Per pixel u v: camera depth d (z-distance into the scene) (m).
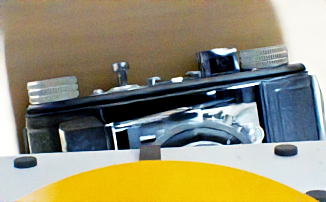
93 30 0.329
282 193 0.108
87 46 0.329
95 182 0.106
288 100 0.309
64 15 0.327
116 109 0.325
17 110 0.325
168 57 0.334
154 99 0.302
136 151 0.203
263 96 0.309
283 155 0.191
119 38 0.331
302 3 0.342
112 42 0.330
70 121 0.284
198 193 0.098
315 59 0.343
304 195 0.113
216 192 0.100
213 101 0.316
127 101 0.300
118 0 0.330
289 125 0.310
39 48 0.326
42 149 0.301
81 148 0.239
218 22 0.337
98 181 0.106
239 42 0.338
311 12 0.343
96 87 0.330
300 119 0.312
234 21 0.338
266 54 0.317
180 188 0.100
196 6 0.335
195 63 0.336
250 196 0.101
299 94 0.313
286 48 0.323
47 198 0.106
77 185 0.107
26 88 0.326
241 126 0.278
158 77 0.334
